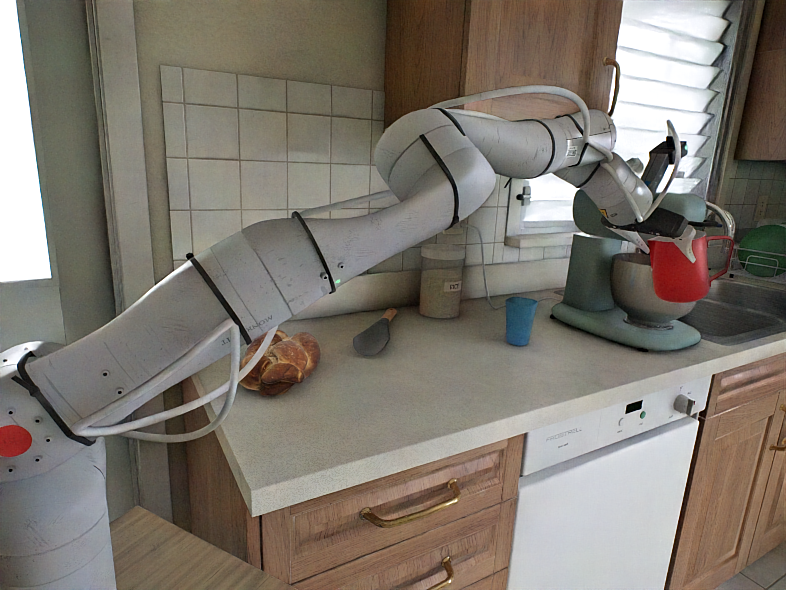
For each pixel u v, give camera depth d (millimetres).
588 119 582
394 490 771
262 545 669
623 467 1089
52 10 967
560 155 623
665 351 1132
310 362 915
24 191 1024
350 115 1203
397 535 789
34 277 1067
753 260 1935
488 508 885
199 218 1087
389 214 448
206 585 598
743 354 1159
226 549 801
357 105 1205
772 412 1405
